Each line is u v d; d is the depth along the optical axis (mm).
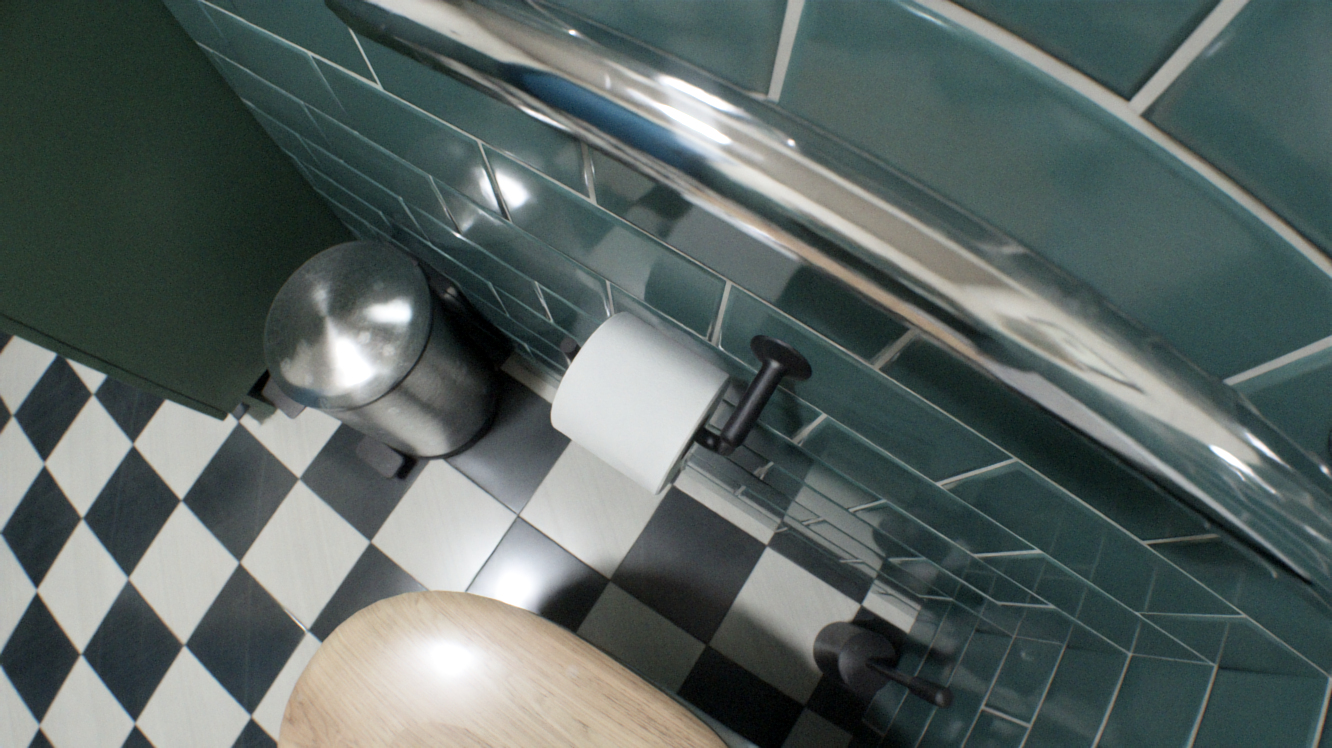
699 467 871
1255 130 103
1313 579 100
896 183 116
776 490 705
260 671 862
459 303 897
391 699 470
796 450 521
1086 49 118
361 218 803
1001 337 113
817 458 510
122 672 836
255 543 935
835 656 803
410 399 740
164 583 897
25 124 417
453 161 413
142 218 598
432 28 137
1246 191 117
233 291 793
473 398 915
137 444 981
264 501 960
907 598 809
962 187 178
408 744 457
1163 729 366
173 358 744
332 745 452
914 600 793
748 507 918
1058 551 363
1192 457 104
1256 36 88
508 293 654
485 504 978
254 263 804
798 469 569
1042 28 120
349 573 928
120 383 1021
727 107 121
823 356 338
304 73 430
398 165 495
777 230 127
